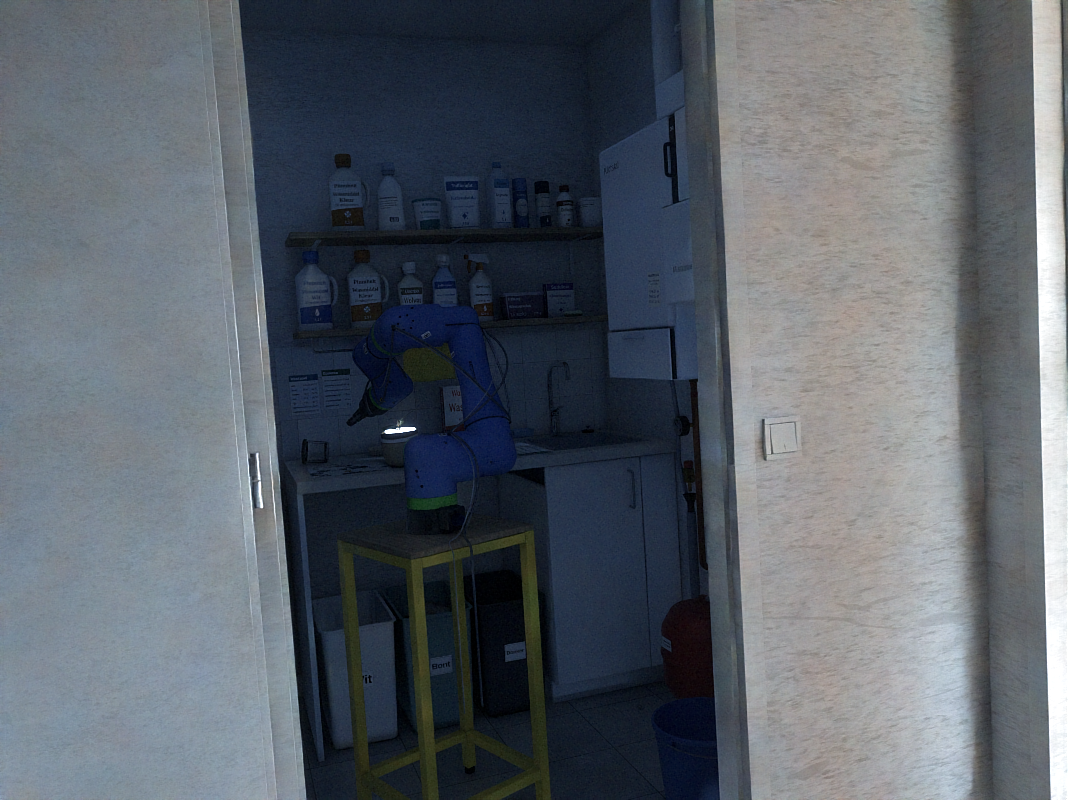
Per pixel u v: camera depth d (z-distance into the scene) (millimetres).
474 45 3439
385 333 2435
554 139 3566
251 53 3169
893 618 1799
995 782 1903
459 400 3339
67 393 1188
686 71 1694
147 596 1238
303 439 3116
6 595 1167
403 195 3373
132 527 1227
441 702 2950
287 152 3225
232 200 1332
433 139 3402
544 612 3120
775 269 1669
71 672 1203
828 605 1744
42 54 1161
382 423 3378
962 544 1851
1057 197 1697
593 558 3064
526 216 3388
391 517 3414
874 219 1739
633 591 3121
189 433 1253
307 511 3306
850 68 1704
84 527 1202
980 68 1786
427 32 3312
